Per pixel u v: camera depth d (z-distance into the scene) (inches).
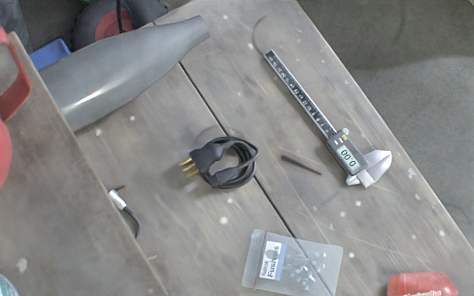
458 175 78.15
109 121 45.37
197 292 42.49
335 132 45.10
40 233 19.07
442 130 79.58
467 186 77.82
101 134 45.12
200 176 44.47
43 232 19.08
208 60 46.65
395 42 82.50
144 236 43.37
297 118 45.64
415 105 80.35
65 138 19.82
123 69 46.38
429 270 43.07
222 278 42.74
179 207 43.90
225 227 43.61
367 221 43.85
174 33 47.15
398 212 44.04
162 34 47.15
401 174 44.73
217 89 46.09
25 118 19.97
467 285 42.84
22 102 19.03
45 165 19.60
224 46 46.95
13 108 19.11
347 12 83.46
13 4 69.17
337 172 44.69
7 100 19.17
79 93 42.63
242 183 44.02
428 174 78.12
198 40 47.04
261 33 47.26
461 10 83.88
